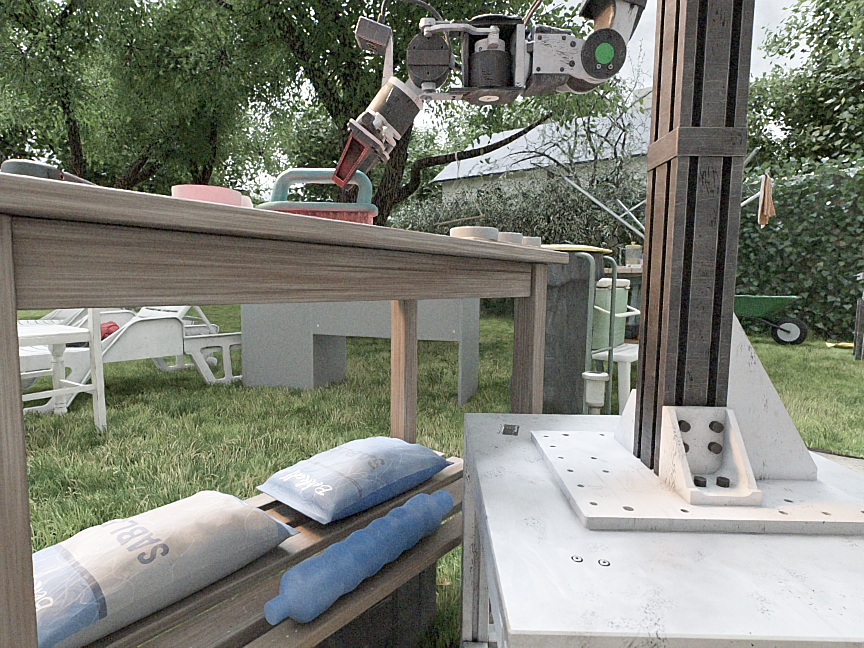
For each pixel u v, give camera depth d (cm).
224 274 42.1
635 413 50.6
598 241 723.5
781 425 44.5
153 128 1163.4
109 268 35.3
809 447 196.8
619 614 27.6
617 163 701.4
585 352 188.5
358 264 54.1
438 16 62.6
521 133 605.1
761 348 490.7
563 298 184.8
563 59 58.4
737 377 44.2
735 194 42.7
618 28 58.5
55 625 45.6
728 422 43.2
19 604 31.7
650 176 47.8
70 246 33.4
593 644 26.2
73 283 33.6
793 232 614.2
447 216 929.3
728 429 43.1
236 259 42.8
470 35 61.9
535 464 50.6
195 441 182.8
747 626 26.8
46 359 227.8
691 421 43.8
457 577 107.9
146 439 191.2
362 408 228.1
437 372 318.6
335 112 770.5
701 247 43.1
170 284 38.6
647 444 47.6
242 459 171.5
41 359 226.3
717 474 43.7
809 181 600.0
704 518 37.2
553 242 799.0
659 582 30.7
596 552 34.0
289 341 279.9
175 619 54.9
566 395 187.5
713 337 44.8
